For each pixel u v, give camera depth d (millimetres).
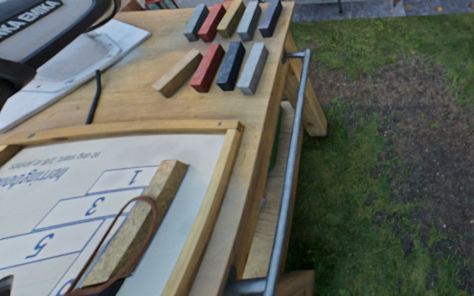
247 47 659
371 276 876
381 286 857
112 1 351
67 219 389
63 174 434
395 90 1484
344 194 1082
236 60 592
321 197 1074
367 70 1594
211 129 466
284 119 1118
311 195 1082
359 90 1494
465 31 1796
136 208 357
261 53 598
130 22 753
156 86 527
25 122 524
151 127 463
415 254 914
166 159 439
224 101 541
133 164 435
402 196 1070
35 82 572
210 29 669
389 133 1294
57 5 283
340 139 1279
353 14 1976
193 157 440
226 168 415
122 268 325
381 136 1286
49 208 402
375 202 1056
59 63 556
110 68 618
